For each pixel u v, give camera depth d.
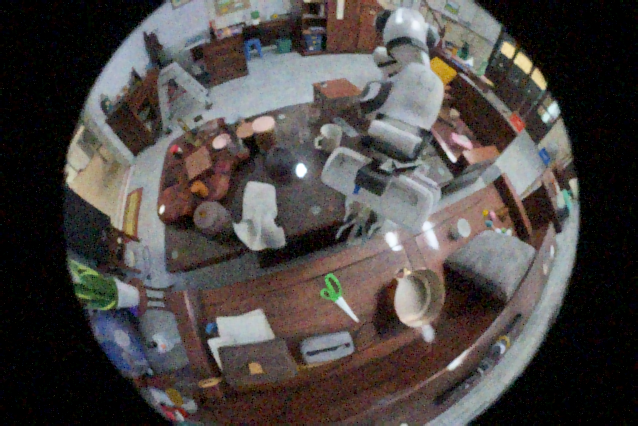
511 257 0.462
